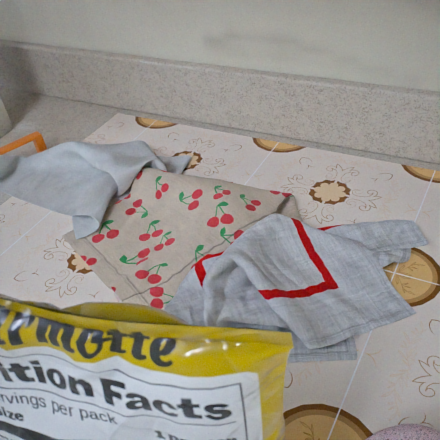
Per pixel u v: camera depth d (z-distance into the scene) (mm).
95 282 550
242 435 217
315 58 654
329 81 648
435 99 591
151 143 755
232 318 456
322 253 516
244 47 693
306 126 698
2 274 576
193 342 189
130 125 803
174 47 748
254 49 688
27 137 745
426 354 439
